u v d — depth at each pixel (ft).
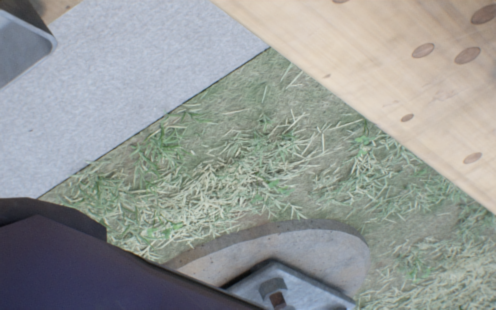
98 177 6.152
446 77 1.043
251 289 7.226
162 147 6.121
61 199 6.192
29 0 2.428
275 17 0.898
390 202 7.435
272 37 0.916
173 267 7.091
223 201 6.658
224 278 7.269
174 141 6.015
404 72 1.015
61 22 5.098
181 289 0.264
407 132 1.094
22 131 5.593
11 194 5.957
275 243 7.156
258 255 7.184
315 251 7.391
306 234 7.236
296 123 6.421
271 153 6.571
